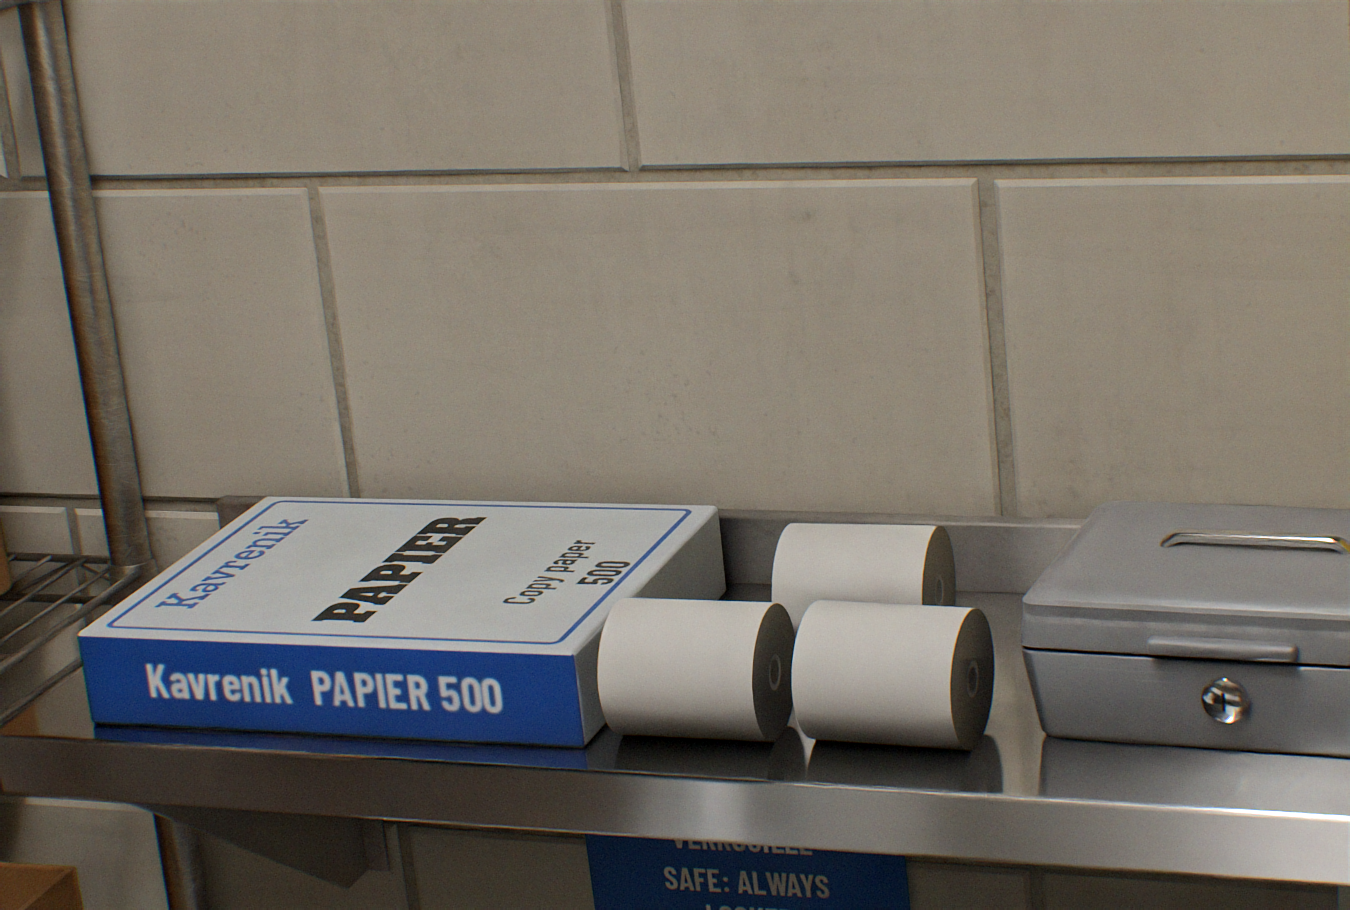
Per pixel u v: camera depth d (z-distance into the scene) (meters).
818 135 1.660
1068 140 1.612
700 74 1.673
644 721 1.525
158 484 1.884
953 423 1.687
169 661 1.609
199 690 1.608
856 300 1.684
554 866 1.873
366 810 1.571
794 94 1.657
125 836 1.982
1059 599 1.469
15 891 1.927
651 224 1.712
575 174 1.722
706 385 1.732
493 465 1.797
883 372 1.692
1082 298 1.638
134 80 1.799
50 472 1.910
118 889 1.999
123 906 2.002
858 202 1.665
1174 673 1.453
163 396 1.862
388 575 1.660
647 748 1.535
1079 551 1.516
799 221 1.681
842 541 1.603
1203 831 1.410
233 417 1.850
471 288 1.765
